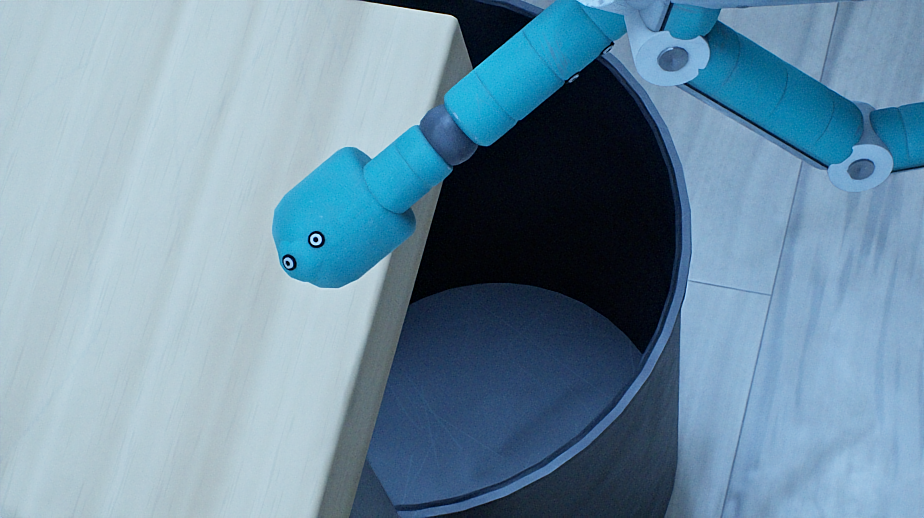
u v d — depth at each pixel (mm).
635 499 1391
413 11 643
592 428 1209
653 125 1262
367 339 613
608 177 1390
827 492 1513
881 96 1603
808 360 1545
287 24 646
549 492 1249
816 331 1551
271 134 635
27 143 644
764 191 1590
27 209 637
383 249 551
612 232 1449
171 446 608
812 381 1540
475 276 1582
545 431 1548
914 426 1520
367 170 545
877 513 1504
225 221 628
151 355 617
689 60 493
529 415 1553
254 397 609
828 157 515
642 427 1295
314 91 638
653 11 485
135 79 647
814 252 1570
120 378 616
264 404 608
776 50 1625
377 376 627
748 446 1530
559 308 1577
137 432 610
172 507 602
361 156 553
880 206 1575
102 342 621
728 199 1592
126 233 631
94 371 618
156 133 640
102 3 656
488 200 1496
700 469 1529
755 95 501
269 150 634
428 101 632
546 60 535
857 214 1576
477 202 1499
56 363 620
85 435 612
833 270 1564
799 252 1572
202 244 627
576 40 534
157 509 602
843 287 1559
